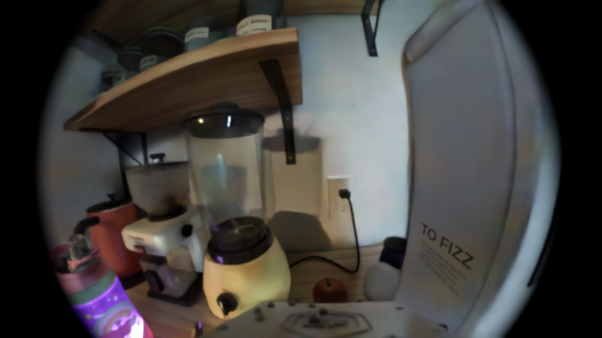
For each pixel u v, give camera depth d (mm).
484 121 60
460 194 83
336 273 314
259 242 233
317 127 386
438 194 106
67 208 203
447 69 79
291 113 380
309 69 366
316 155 395
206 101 278
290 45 149
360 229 415
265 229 261
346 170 396
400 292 151
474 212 70
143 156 420
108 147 340
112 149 355
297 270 337
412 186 391
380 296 193
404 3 313
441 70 84
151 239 186
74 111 220
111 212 227
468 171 76
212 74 185
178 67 151
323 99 375
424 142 121
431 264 106
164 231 203
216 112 165
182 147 412
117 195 367
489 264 54
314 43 355
